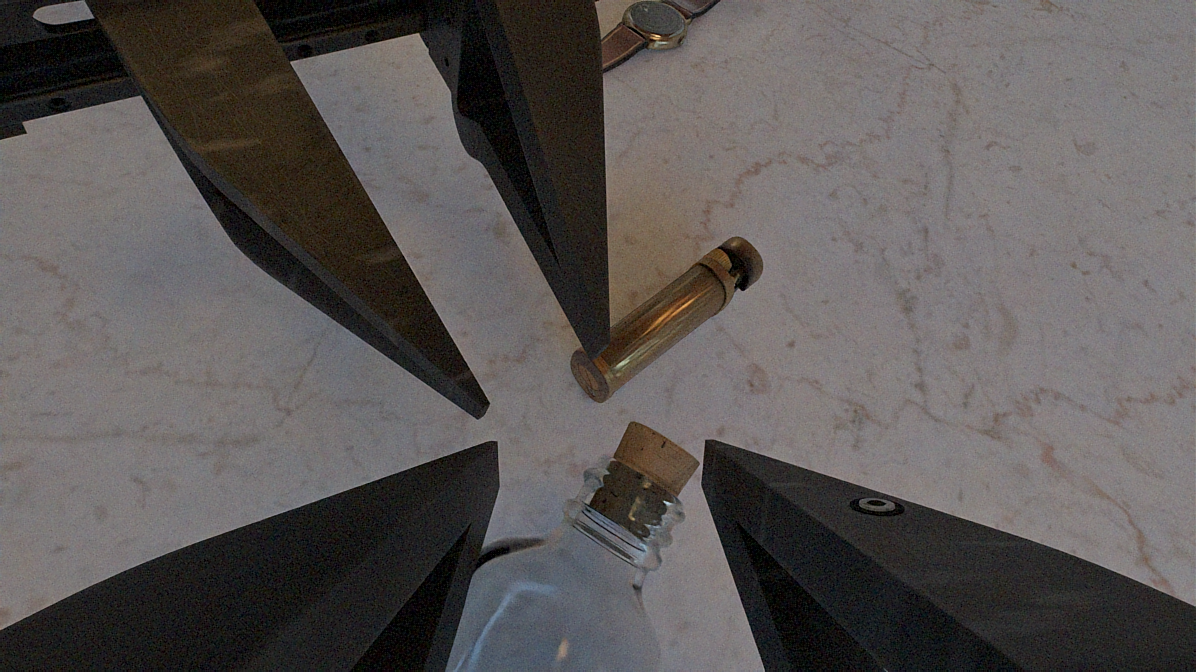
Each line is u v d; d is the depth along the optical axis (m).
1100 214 0.289
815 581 0.069
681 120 0.280
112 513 0.167
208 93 0.086
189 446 0.178
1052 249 0.273
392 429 0.189
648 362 0.194
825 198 0.268
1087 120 0.327
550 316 0.218
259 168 0.089
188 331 0.196
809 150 0.282
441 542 0.080
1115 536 0.206
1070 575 0.053
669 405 0.207
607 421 0.201
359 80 0.263
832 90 0.308
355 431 0.187
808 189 0.269
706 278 0.198
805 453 0.205
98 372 0.185
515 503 0.183
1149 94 0.349
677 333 0.194
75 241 0.206
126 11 0.082
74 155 0.223
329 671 0.052
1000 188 0.288
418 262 0.221
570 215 0.111
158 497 0.170
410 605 0.083
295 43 0.129
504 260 0.227
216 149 0.086
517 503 0.183
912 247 0.261
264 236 0.113
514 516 0.181
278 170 0.090
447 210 0.235
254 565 0.055
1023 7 0.378
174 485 0.172
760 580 0.087
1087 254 0.274
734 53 0.312
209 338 0.196
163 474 0.173
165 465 0.175
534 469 0.189
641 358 0.188
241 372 0.191
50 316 0.192
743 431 0.206
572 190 0.111
